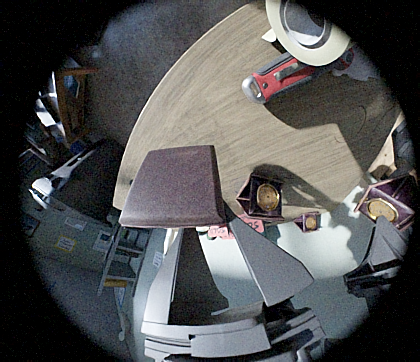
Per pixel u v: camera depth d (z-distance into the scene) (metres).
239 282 0.351
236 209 0.292
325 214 0.295
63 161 1.054
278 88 0.054
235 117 0.096
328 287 0.155
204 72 0.062
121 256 1.299
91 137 0.879
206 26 0.243
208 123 0.105
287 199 0.225
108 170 0.879
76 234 1.144
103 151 0.810
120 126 0.828
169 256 0.051
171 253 0.052
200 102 0.085
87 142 0.880
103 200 0.834
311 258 0.250
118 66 0.356
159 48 0.331
